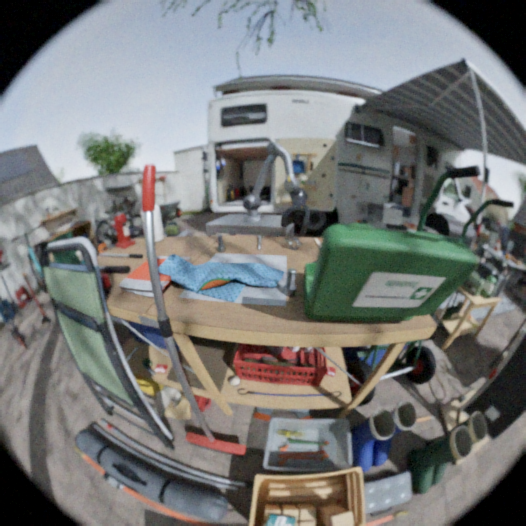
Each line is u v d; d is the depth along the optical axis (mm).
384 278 197
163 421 622
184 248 727
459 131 1080
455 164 1955
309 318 350
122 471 228
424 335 298
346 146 2424
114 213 3374
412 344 781
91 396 589
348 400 624
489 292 607
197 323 336
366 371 675
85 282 316
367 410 676
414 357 773
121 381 378
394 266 179
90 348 376
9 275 759
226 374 787
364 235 172
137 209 4273
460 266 151
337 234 176
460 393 510
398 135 2627
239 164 4548
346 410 578
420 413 543
